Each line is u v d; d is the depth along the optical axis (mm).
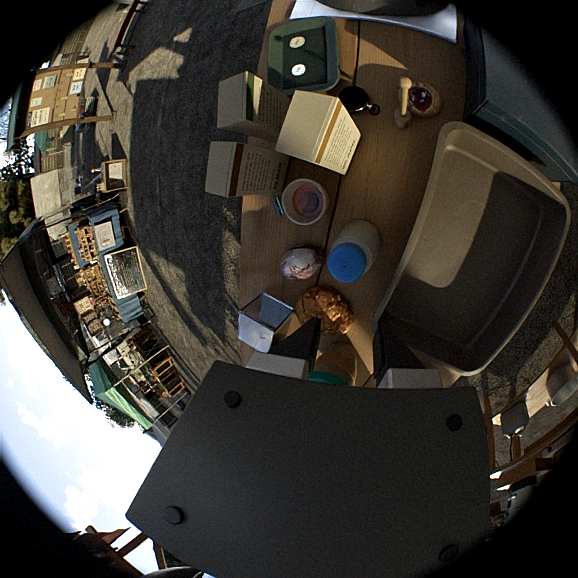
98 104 2051
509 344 689
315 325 108
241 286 431
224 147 166
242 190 207
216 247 1697
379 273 267
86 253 2186
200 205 1584
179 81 1053
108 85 1589
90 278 2472
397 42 86
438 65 81
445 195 171
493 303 175
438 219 189
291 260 289
